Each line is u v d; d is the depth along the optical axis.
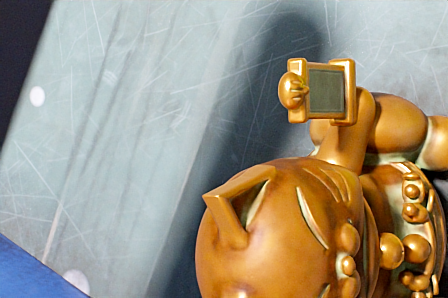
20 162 0.334
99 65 0.313
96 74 0.314
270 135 0.280
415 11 0.255
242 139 0.285
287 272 0.193
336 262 0.198
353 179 0.208
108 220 0.313
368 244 0.213
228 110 0.287
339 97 0.225
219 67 0.289
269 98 0.280
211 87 0.290
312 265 0.194
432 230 0.227
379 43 0.261
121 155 0.310
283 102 0.204
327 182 0.204
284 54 0.276
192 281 0.296
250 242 0.194
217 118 0.289
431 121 0.242
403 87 0.257
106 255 0.314
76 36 0.318
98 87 0.314
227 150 0.288
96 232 0.316
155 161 0.302
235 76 0.286
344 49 0.266
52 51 0.324
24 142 0.332
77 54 0.318
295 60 0.207
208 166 0.292
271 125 0.280
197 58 0.293
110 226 0.313
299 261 0.193
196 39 0.293
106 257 0.314
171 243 0.300
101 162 0.314
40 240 0.330
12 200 0.336
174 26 0.297
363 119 0.229
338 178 0.206
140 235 0.307
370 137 0.234
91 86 0.315
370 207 0.224
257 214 0.196
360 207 0.207
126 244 0.310
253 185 0.197
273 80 0.279
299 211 0.196
